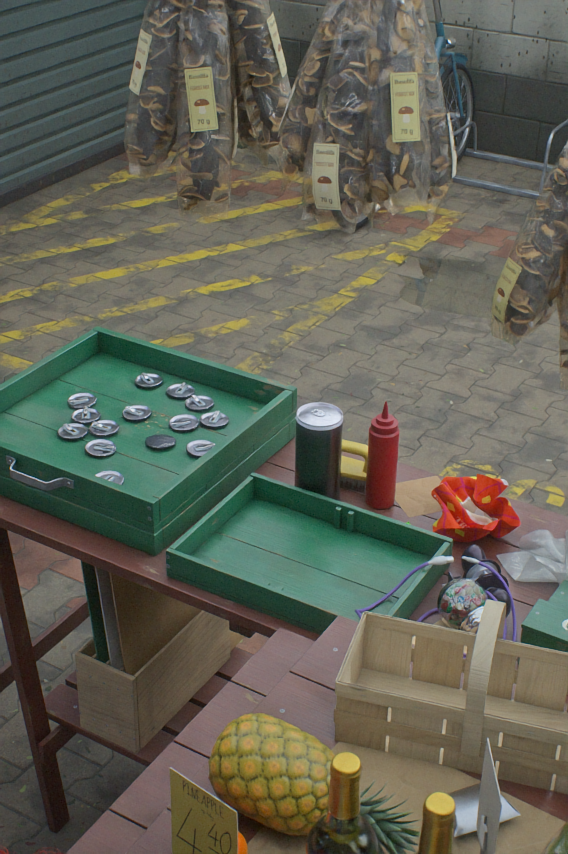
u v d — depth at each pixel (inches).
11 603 97.78
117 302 196.91
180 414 99.56
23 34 226.06
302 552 87.61
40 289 200.62
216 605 83.14
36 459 89.99
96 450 94.44
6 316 192.08
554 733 62.58
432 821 47.57
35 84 230.87
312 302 197.95
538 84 250.40
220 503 89.53
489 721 63.45
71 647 127.43
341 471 94.64
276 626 81.34
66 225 223.77
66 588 135.59
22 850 105.47
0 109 226.06
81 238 218.88
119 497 86.95
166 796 66.85
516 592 84.72
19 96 228.10
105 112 251.66
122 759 114.43
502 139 258.92
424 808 47.86
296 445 90.91
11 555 96.97
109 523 88.62
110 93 251.12
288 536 89.21
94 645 101.28
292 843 61.27
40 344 184.32
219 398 101.84
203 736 70.65
